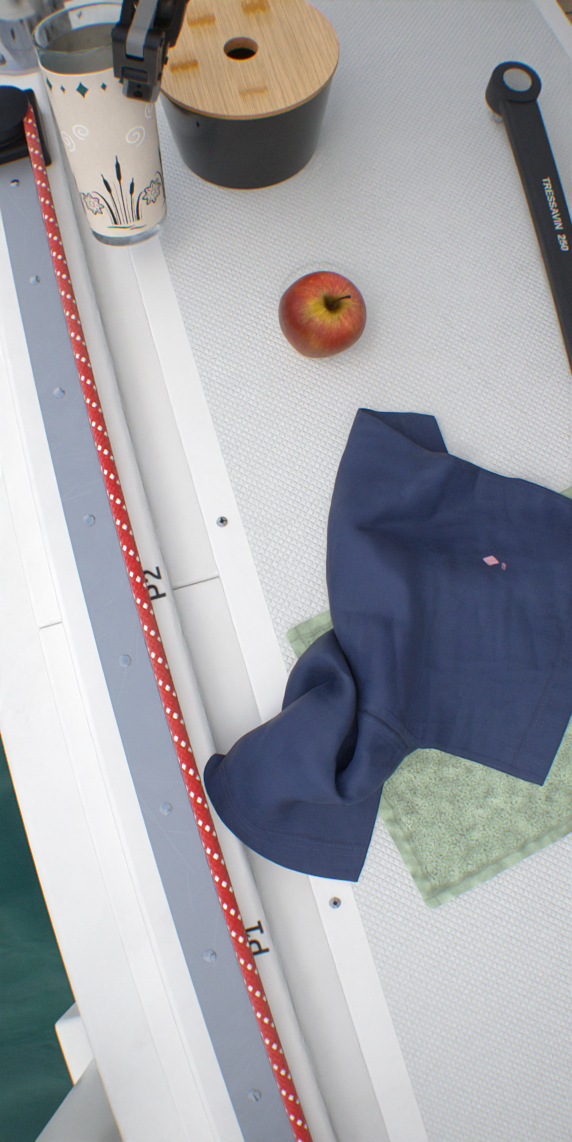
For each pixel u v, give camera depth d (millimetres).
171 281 658
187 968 568
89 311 669
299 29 588
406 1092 537
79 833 790
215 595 653
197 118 585
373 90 700
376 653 551
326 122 691
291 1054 556
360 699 553
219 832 588
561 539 600
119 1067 743
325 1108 552
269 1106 528
